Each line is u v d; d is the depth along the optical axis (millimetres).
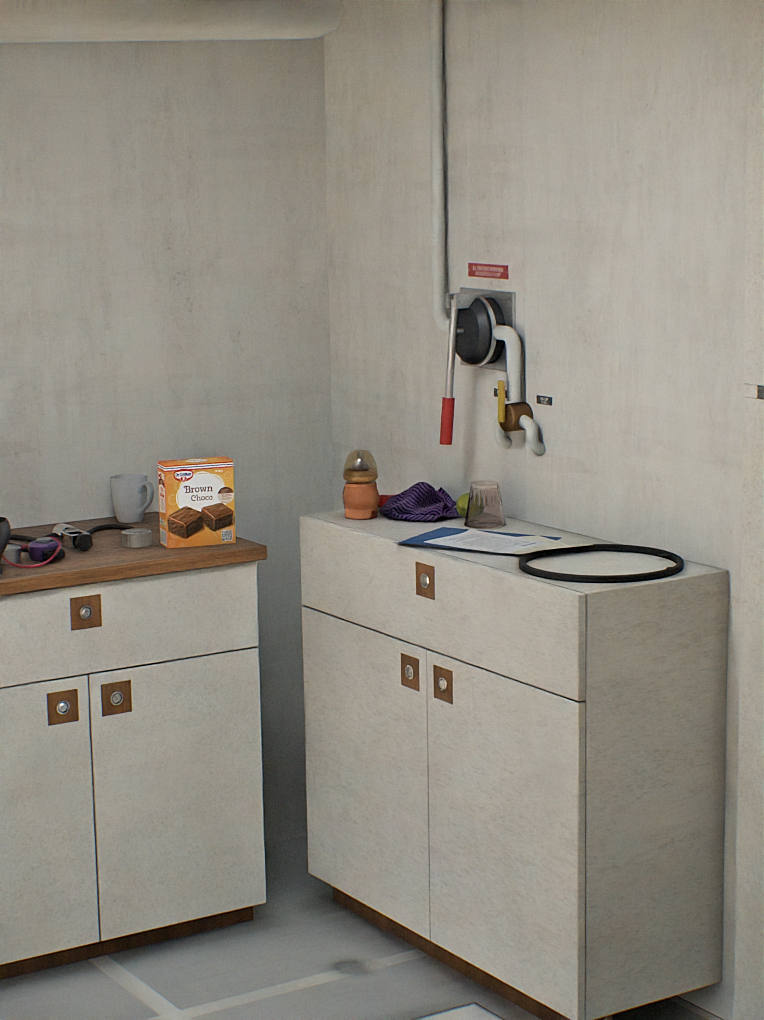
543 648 3819
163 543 4428
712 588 3880
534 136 4260
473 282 4502
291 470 5037
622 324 4086
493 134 4380
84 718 4252
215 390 4894
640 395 4063
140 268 4745
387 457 4878
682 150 3879
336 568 4425
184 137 4757
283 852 5060
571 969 3854
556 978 3899
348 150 4875
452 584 4052
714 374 3873
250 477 4979
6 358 4601
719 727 3941
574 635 3733
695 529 3968
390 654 4277
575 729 3762
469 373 4553
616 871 3853
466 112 4454
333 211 4962
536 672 3846
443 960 4355
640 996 3931
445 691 4115
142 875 4378
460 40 4444
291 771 5161
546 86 4208
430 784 4201
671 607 3832
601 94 4062
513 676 3910
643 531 4102
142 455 4816
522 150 4300
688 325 3920
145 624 4297
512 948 4014
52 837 4252
